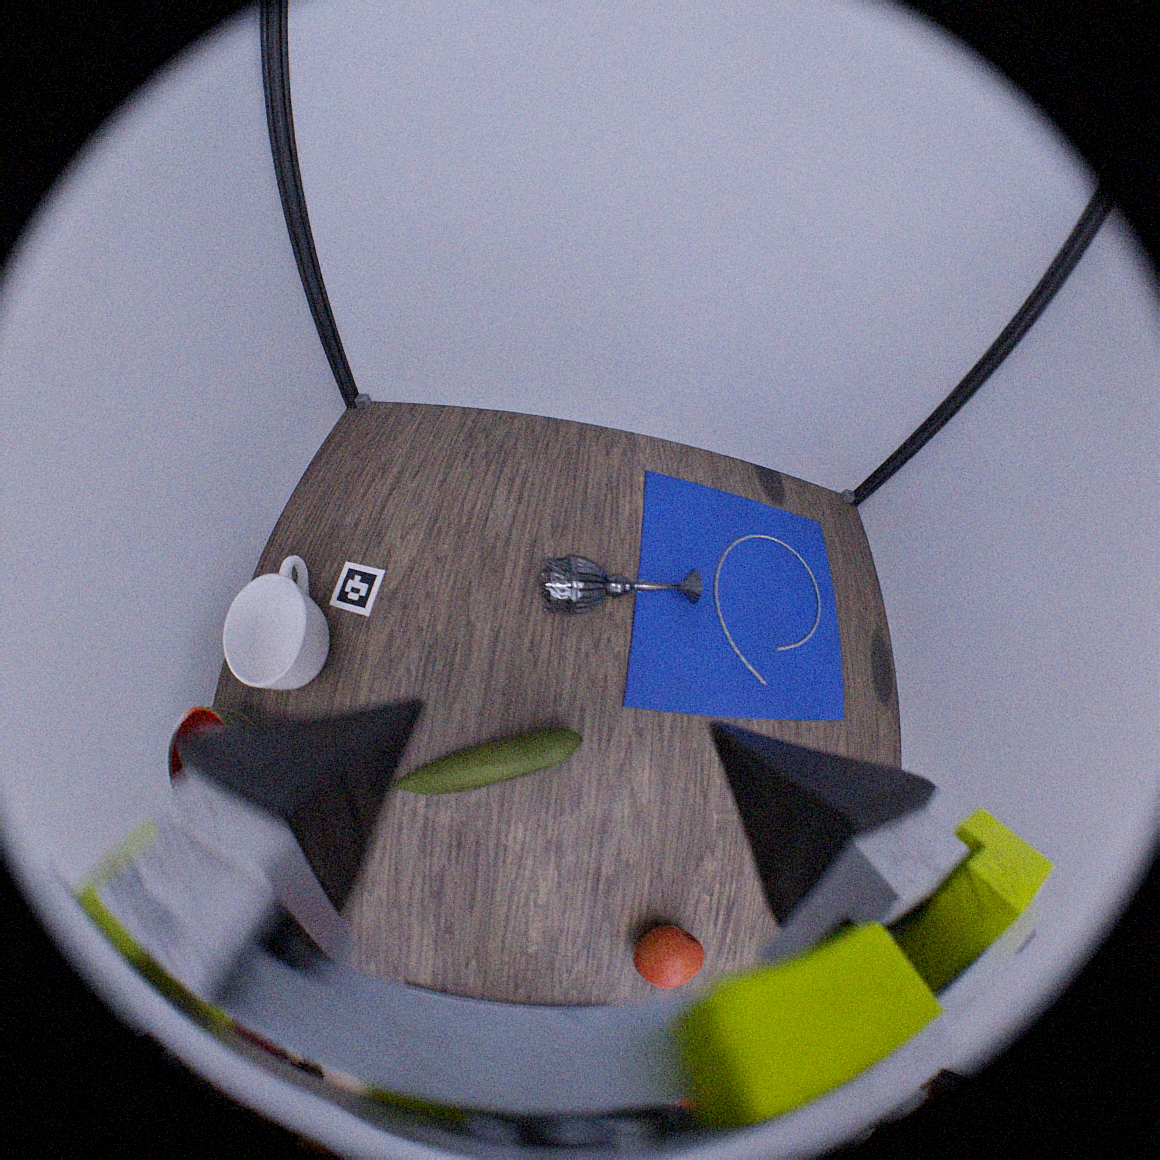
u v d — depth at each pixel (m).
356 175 0.159
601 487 0.426
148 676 0.148
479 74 0.088
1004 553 0.212
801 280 0.238
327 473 0.383
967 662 0.247
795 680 0.341
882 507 0.439
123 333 0.071
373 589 0.328
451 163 0.170
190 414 0.173
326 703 0.268
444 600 0.336
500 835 0.245
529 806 0.261
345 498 0.370
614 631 0.346
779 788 0.055
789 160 0.132
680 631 0.351
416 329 0.346
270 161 0.098
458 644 0.318
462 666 0.310
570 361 0.386
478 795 0.259
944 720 0.258
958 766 0.212
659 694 0.319
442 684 0.299
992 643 0.215
